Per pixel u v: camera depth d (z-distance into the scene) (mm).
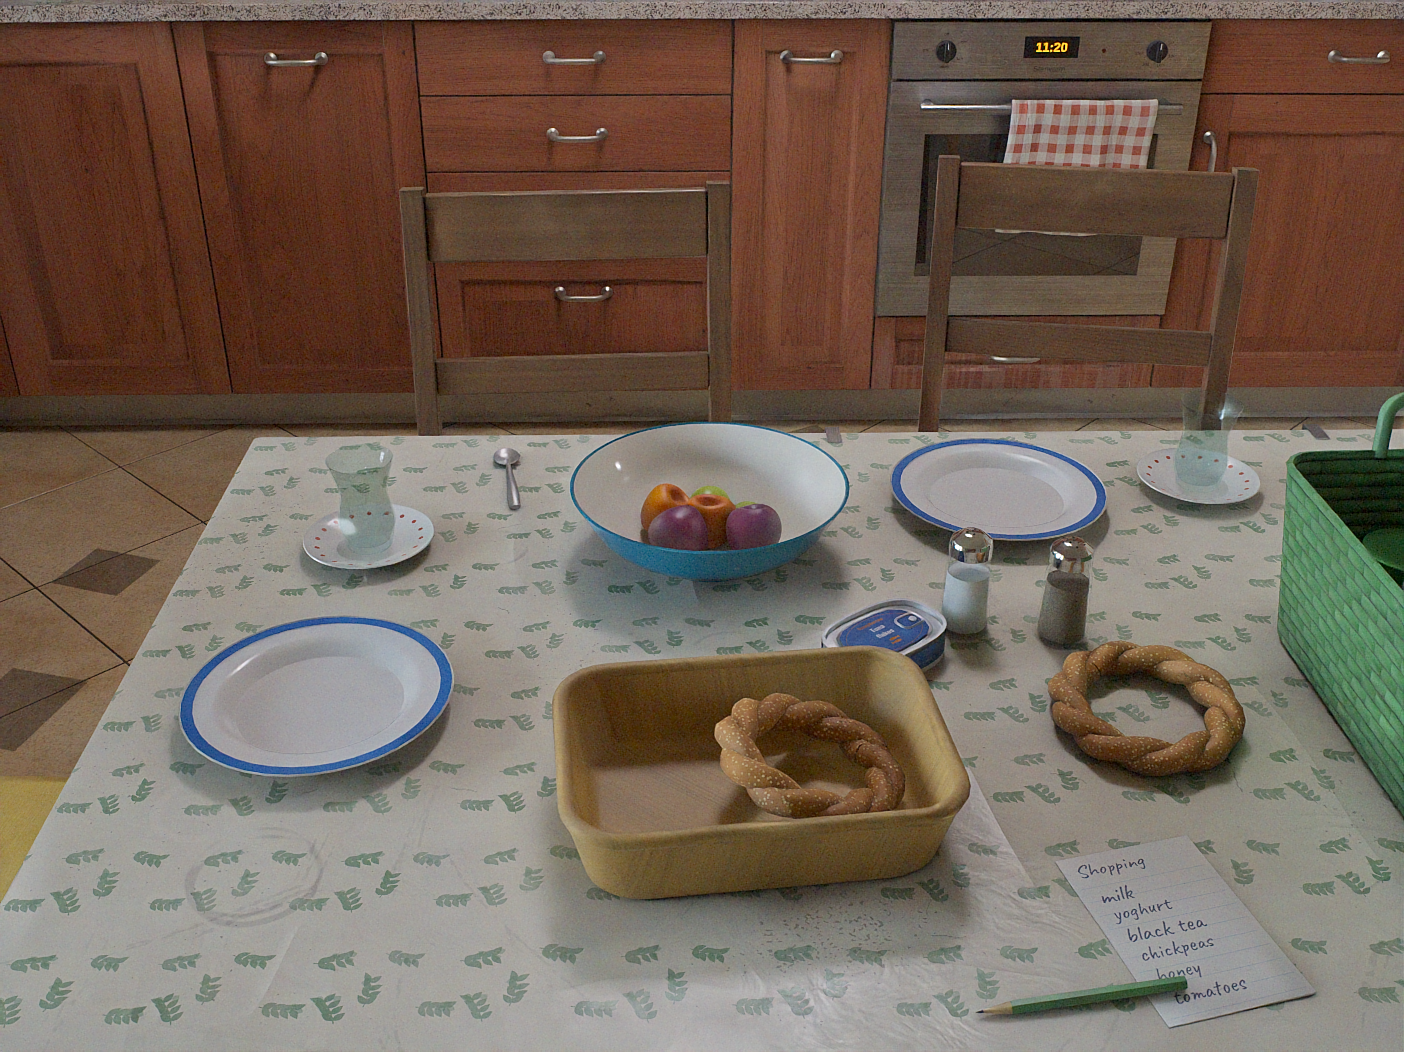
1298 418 3266
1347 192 2954
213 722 1043
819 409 3245
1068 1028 829
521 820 981
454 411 3231
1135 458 1442
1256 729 1067
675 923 900
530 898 918
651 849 875
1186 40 2779
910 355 3111
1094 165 2813
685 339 3085
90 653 2468
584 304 3042
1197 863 944
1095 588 1234
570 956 876
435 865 944
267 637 1136
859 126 2870
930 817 890
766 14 2735
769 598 1220
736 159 2898
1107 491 1383
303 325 3053
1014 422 3245
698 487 1340
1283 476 1409
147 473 3032
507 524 1327
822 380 3135
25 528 2833
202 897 918
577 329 3069
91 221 2936
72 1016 835
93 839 964
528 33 2772
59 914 905
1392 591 956
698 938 889
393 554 1273
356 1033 826
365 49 2782
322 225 2949
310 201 2924
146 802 996
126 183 2899
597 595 1224
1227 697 1059
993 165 1819
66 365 3086
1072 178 1809
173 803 995
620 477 1316
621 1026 830
